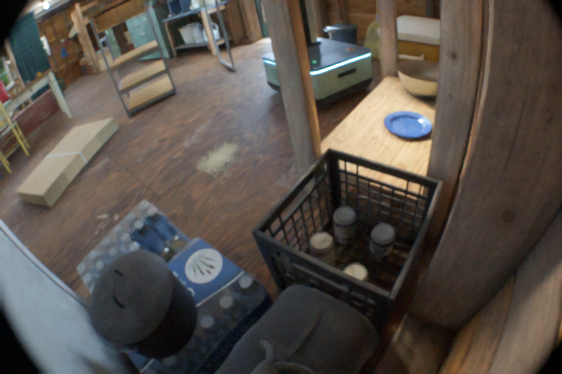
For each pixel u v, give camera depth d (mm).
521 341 184
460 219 341
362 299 502
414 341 546
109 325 390
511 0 145
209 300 778
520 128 214
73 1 4285
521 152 227
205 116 1719
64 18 4648
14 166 2203
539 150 208
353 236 815
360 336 452
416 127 984
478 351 304
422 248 763
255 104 1706
